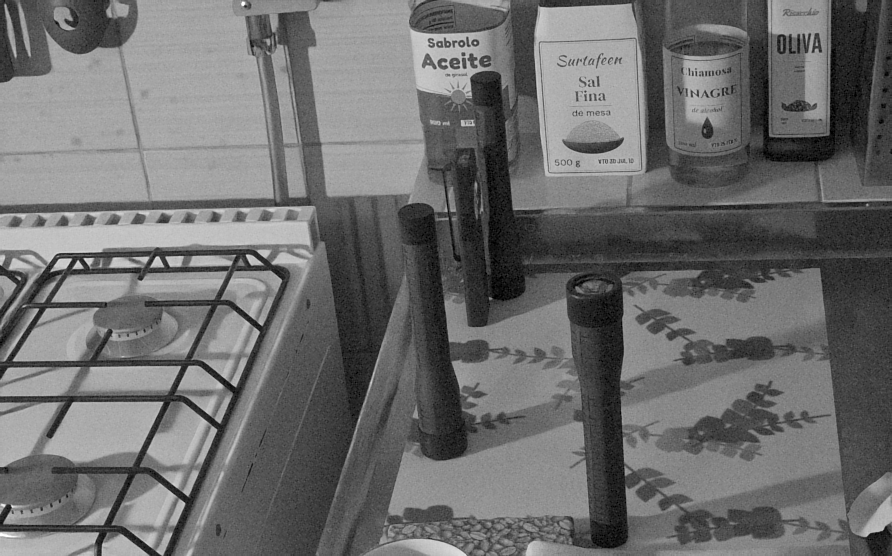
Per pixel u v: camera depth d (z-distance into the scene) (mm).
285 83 1578
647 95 1471
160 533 1206
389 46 1545
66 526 1168
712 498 1135
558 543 1069
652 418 1222
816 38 1403
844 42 1484
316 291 1524
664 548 1095
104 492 1255
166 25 1566
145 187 1653
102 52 1588
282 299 1482
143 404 1357
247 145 1616
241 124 1605
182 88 1595
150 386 1380
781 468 1156
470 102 1436
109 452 1303
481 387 1280
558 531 1096
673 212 1407
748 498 1131
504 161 1337
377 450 1223
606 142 1460
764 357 1277
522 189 1469
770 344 1291
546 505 1146
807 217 1391
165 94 1600
